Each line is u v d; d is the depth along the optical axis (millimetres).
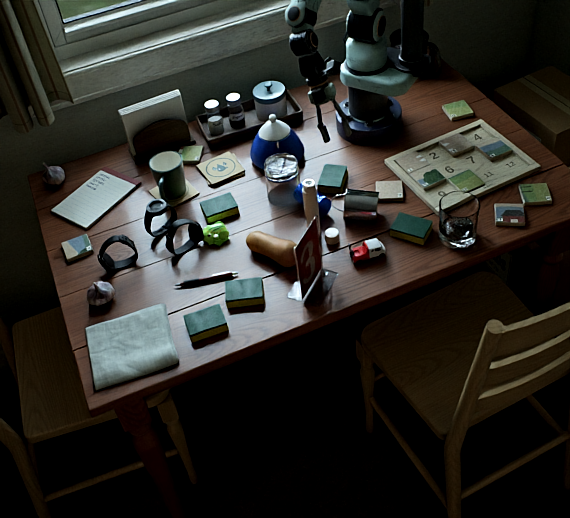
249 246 1644
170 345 1491
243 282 1574
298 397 2269
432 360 1775
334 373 2317
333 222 1709
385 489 2031
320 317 1516
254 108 2051
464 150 1823
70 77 1912
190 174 1888
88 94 1955
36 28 1740
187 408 2282
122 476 2142
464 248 1609
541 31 2405
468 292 1911
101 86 1956
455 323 1846
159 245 1715
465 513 1961
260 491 2065
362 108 1861
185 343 1504
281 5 2038
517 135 1862
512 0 2335
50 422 1764
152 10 1954
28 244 2197
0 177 2024
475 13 2309
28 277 2273
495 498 1982
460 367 1753
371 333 1851
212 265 1652
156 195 1836
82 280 1661
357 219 1682
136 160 1933
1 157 1988
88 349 1516
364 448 2125
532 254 2248
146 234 1746
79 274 1676
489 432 2119
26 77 1701
